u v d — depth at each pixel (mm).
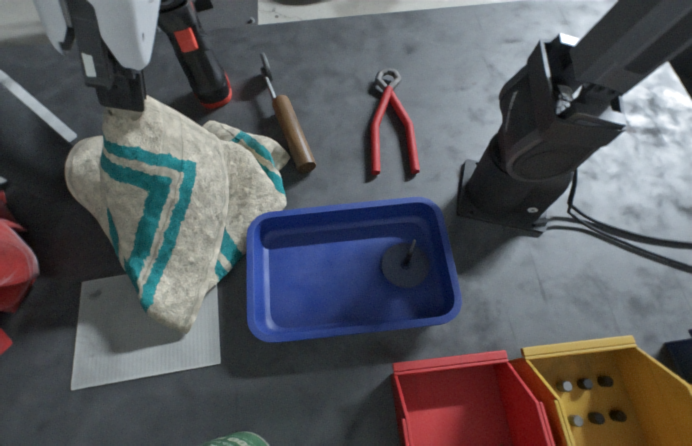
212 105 497
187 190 351
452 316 358
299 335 354
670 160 457
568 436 277
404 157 466
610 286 396
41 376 372
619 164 456
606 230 422
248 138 457
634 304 388
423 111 494
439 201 441
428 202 407
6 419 357
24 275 376
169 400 361
